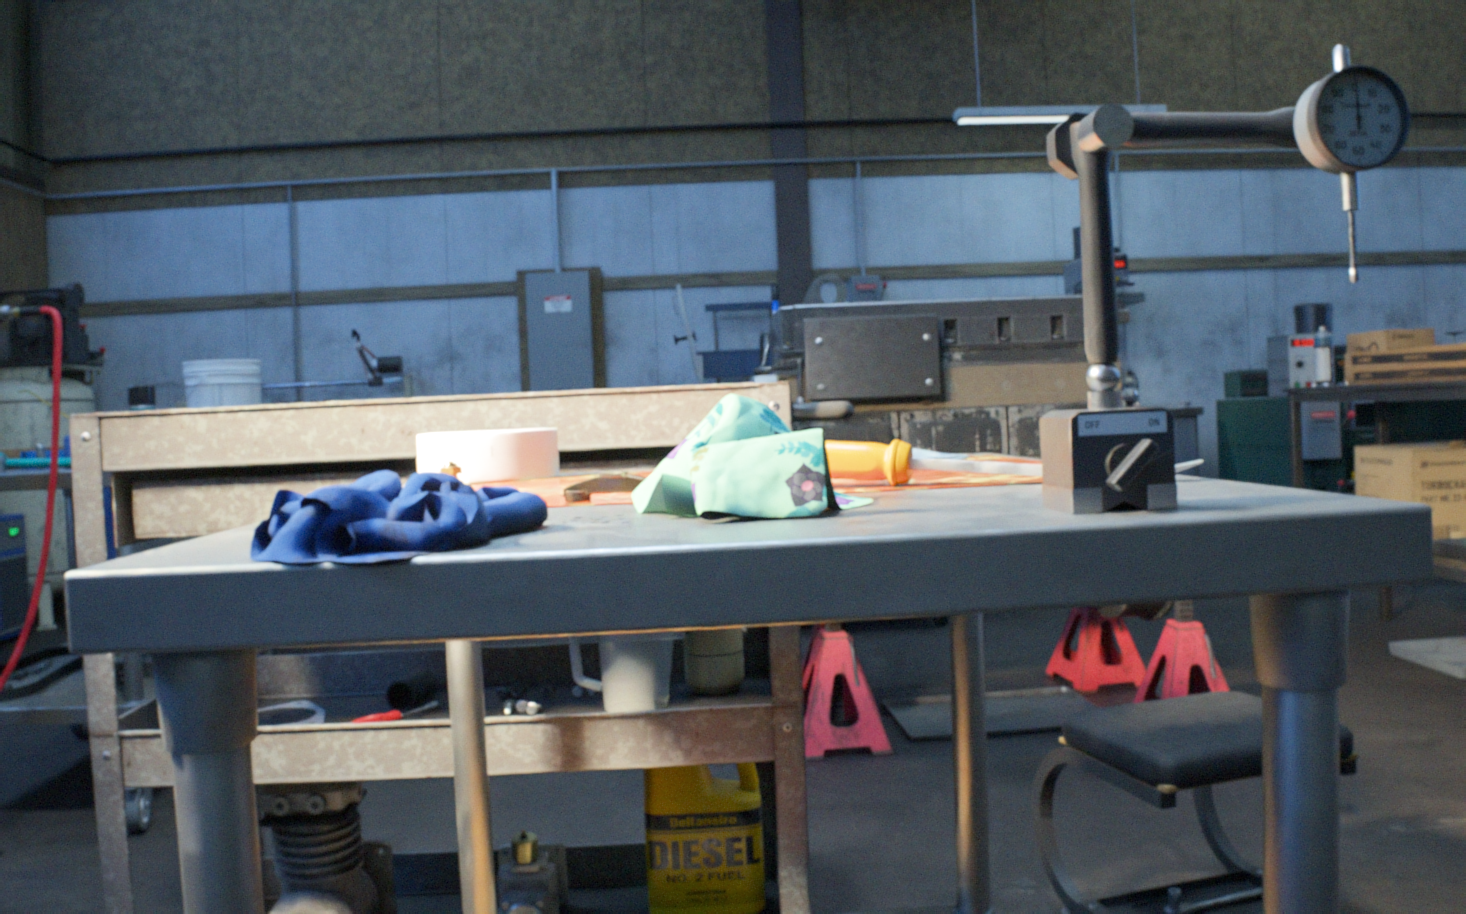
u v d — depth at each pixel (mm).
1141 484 621
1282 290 6997
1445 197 7034
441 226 6783
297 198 6734
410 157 6758
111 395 6717
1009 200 6919
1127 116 610
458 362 6799
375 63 6741
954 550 566
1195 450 6206
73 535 3518
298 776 1439
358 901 1635
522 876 1753
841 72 6854
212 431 1429
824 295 6881
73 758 3257
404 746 1444
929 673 3946
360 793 1636
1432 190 7030
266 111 6718
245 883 593
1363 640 4042
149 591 551
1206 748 1627
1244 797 2544
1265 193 6984
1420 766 2657
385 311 6777
